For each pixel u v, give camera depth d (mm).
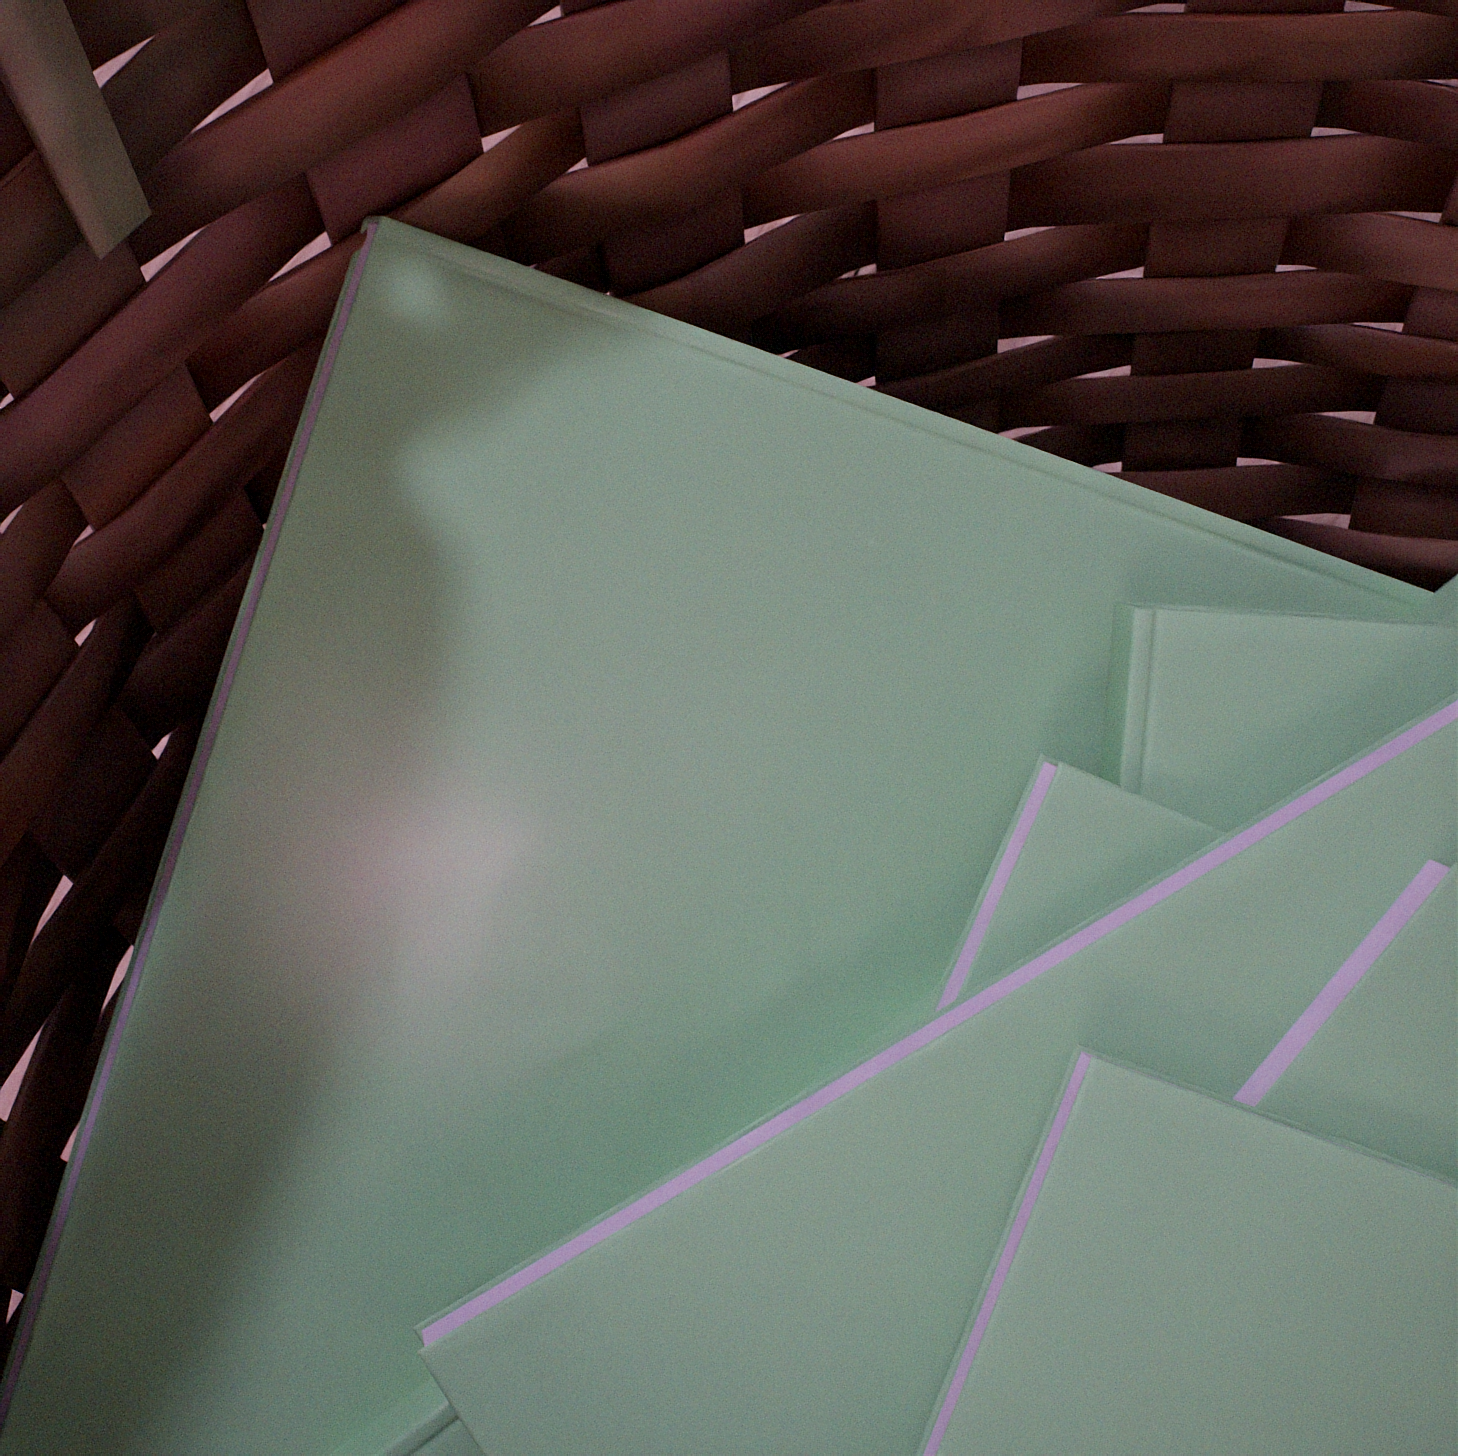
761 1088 393
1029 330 462
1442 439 480
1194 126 420
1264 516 498
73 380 340
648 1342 355
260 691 360
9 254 317
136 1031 362
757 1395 359
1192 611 383
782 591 382
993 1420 345
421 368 360
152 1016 362
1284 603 408
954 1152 358
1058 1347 345
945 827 395
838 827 390
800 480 380
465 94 359
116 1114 363
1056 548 394
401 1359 382
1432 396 475
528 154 376
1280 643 385
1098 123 418
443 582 366
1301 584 408
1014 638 394
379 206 365
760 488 378
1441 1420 350
